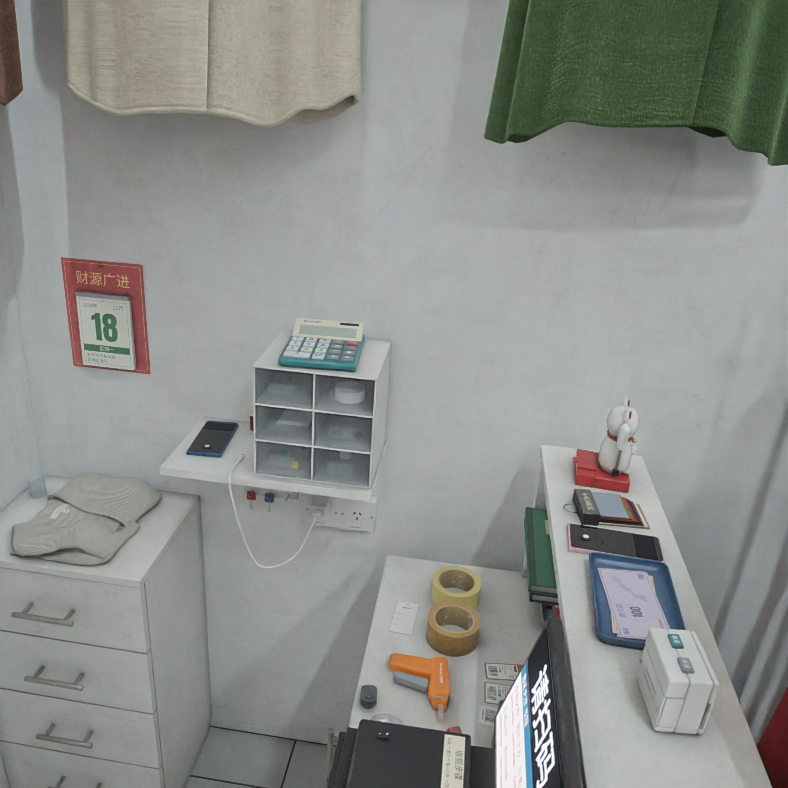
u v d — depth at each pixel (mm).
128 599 1498
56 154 1498
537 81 1149
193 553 1778
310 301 1556
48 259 1592
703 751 826
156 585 1561
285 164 1450
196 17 1143
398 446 1667
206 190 1490
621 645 975
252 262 1538
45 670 1613
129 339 1628
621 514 1252
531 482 1661
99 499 1673
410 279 1511
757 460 1572
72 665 1595
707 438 1567
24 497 1718
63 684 1564
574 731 789
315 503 1671
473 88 1353
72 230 1559
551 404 1581
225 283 1564
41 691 1642
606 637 971
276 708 2041
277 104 1261
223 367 1643
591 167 1382
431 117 1382
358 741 1043
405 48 1340
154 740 1658
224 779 1944
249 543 1826
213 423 1644
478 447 1643
